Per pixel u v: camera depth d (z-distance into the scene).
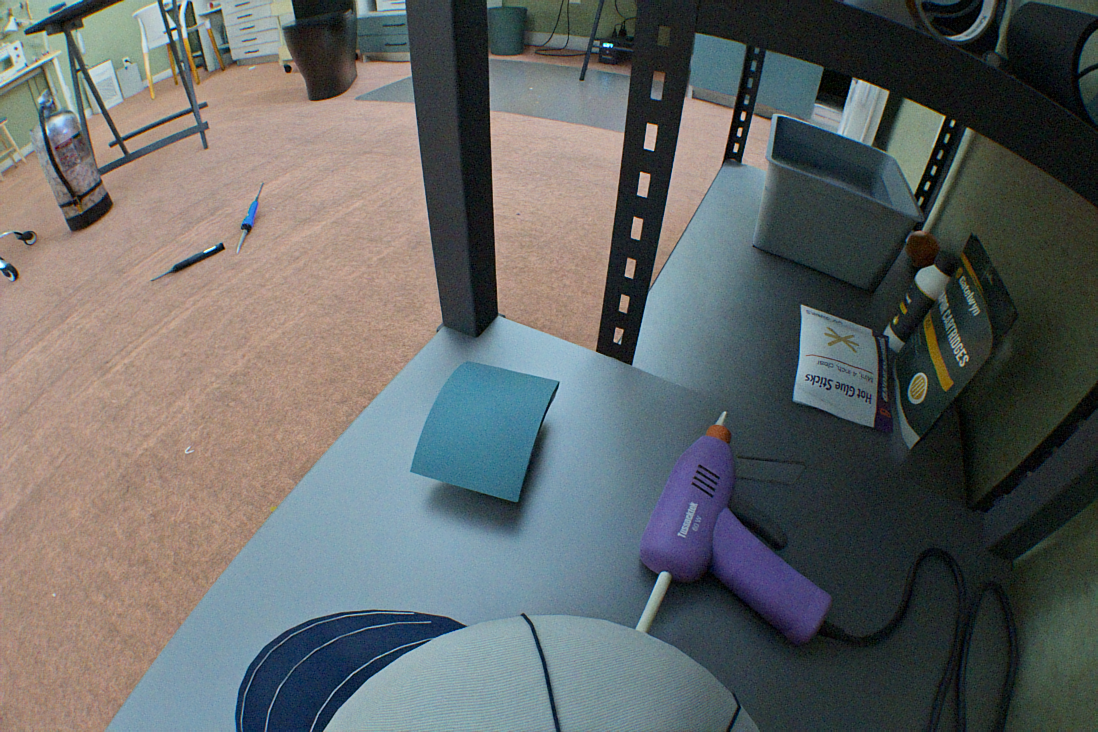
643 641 0.156
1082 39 0.123
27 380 0.686
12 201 1.581
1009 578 0.257
